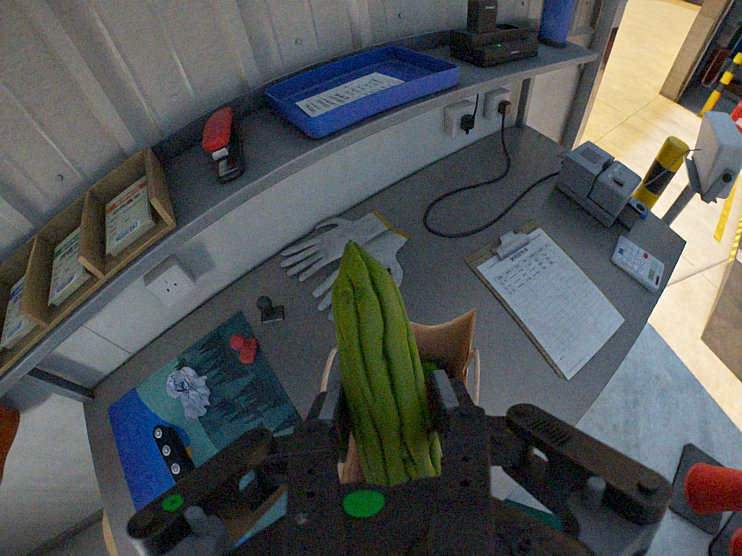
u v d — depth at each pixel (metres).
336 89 0.433
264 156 0.360
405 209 0.745
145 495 0.438
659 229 0.640
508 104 0.753
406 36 0.487
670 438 1.024
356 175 0.716
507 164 0.808
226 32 0.337
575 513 0.052
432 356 0.469
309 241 0.713
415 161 0.801
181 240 0.320
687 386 1.131
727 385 1.067
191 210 0.326
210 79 0.383
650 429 1.076
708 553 0.697
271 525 0.057
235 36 0.345
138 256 0.300
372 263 0.132
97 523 1.052
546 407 0.475
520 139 0.872
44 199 0.313
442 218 0.720
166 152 0.393
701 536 0.745
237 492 0.075
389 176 0.785
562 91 0.973
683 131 2.390
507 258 0.640
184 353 0.604
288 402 0.535
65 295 0.271
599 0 0.694
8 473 0.508
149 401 0.549
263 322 0.616
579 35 0.754
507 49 0.451
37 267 0.273
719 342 1.190
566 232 0.665
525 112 0.845
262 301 0.572
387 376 0.120
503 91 0.752
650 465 0.987
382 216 0.741
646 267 0.568
